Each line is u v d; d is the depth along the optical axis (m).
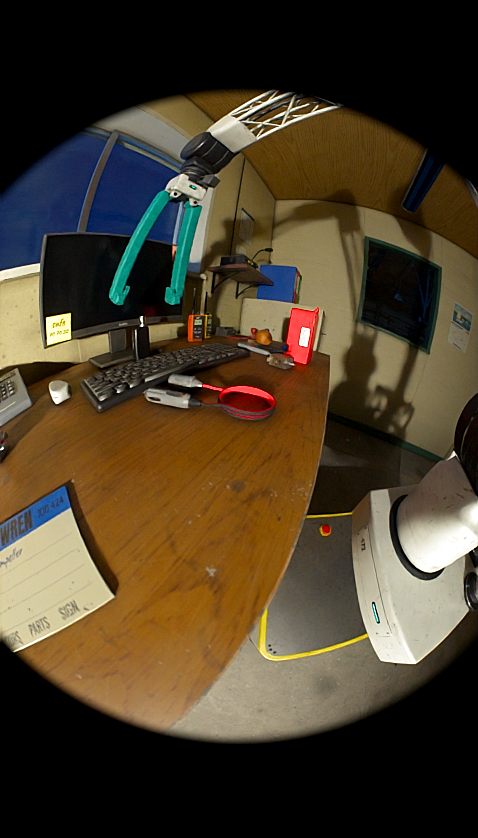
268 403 0.260
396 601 0.075
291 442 0.187
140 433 0.172
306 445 0.184
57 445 0.126
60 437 0.137
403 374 1.145
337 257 0.969
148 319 0.460
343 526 0.495
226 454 0.163
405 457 1.248
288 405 0.261
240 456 0.162
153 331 0.661
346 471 1.111
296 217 0.878
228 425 0.203
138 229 0.161
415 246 0.467
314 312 0.436
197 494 0.122
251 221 0.778
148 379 0.261
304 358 0.511
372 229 0.616
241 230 0.764
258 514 0.113
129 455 0.143
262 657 0.195
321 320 0.997
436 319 0.708
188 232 0.230
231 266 0.684
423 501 0.151
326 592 0.291
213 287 0.853
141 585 0.056
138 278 0.353
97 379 0.239
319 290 1.228
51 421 0.156
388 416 1.384
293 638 0.176
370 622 0.081
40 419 0.153
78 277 0.205
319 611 0.239
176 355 0.374
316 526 0.507
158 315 0.484
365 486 0.980
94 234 0.161
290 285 1.023
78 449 0.132
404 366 1.110
